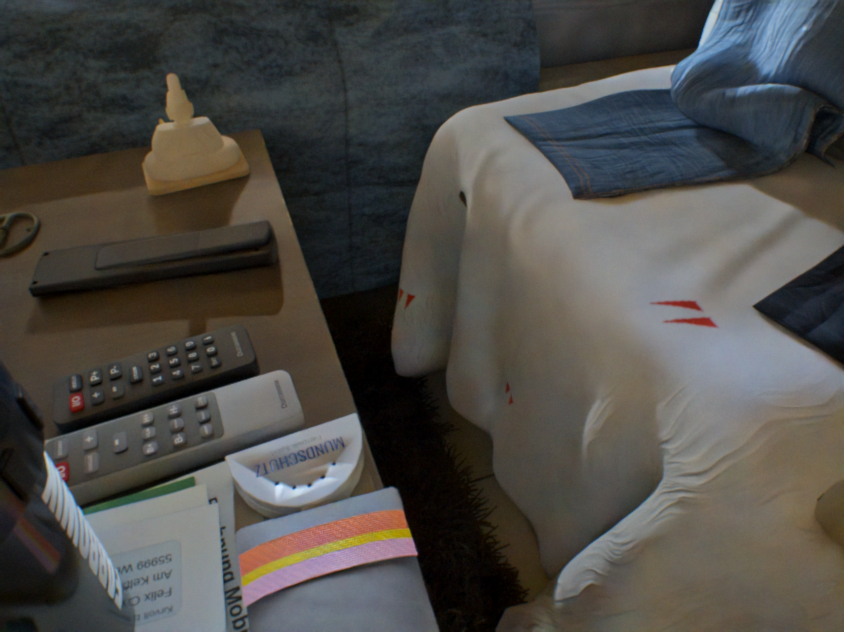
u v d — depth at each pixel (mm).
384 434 919
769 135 536
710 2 1009
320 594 267
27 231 550
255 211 578
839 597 373
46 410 402
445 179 693
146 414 372
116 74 703
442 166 684
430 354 824
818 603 375
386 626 258
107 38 701
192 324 463
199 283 499
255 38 745
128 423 370
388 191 898
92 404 379
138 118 725
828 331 386
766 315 406
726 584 379
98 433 364
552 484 621
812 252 457
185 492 331
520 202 536
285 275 507
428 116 833
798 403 351
